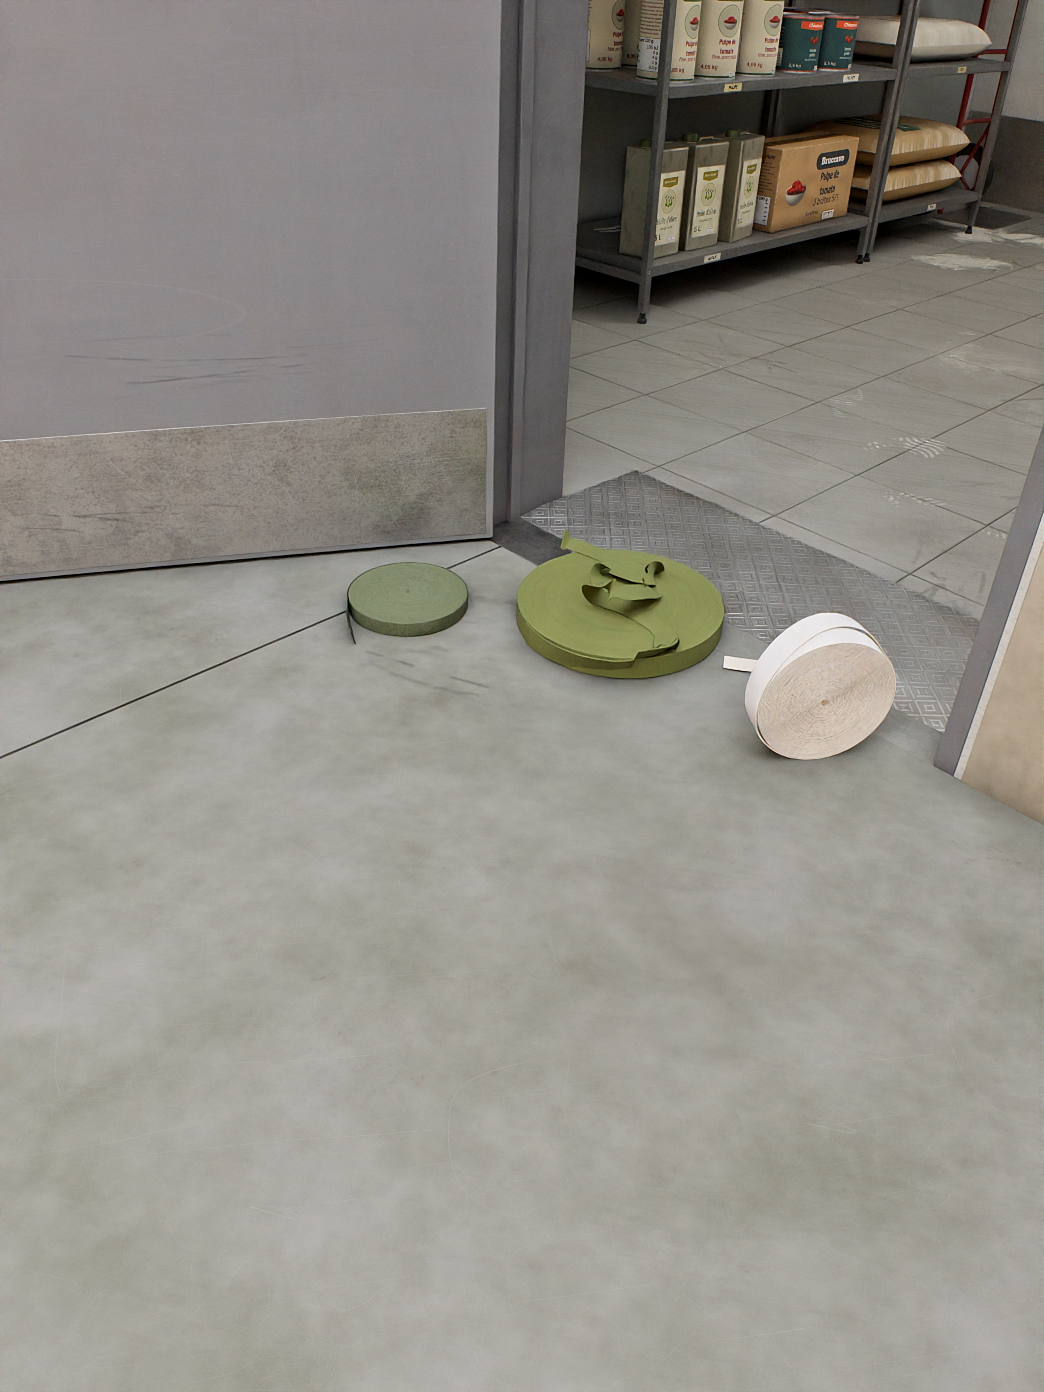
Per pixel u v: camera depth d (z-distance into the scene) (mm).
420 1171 995
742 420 2526
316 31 1460
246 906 1255
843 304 3350
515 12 1566
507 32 1572
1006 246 4099
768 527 2080
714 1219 965
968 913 1277
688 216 3124
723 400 2630
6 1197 958
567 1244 943
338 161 1564
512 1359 863
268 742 1502
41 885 1270
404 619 1724
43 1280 900
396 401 1800
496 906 1267
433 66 1519
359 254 1648
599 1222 960
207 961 1187
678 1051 1110
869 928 1254
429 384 1796
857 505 2174
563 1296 906
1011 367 2916
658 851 1349
